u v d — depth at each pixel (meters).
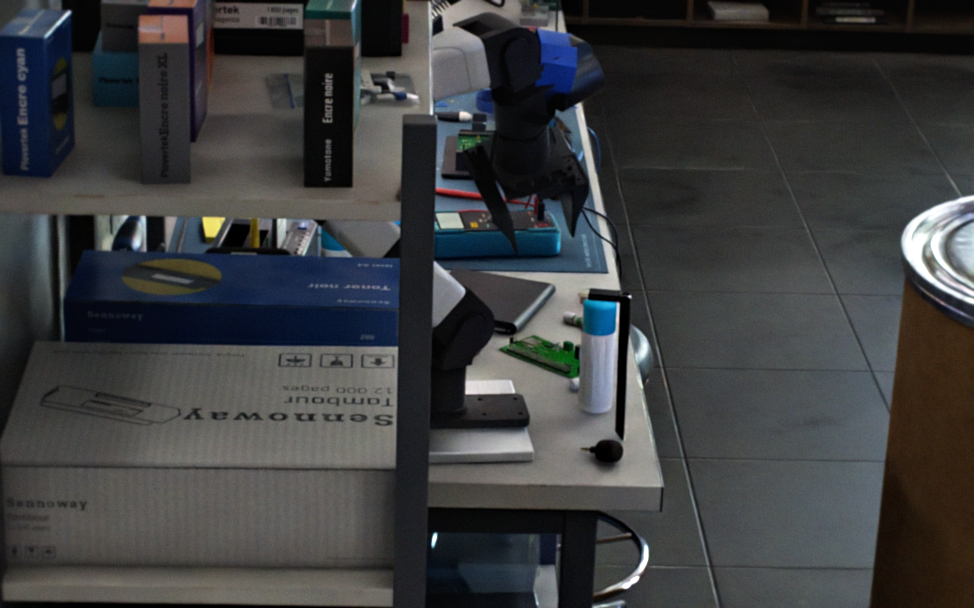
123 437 1.857
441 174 3.408
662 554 4.278
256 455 1.835
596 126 6.654
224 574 1.841
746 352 5.166
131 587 1.821
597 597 3.602
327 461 1.829
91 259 2.202
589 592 2.566
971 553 3.128
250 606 2.107
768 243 5.812
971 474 3.095
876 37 7.463
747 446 4.717
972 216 3.344
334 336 2.124
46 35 1.693
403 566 1.818
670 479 4.566
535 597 2.866
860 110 6.883
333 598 1.829
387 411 1.920
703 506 4.463
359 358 2.020
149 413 1.900
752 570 4.232
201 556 1.846
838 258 5.731
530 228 3.114
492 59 2.456
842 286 5.556
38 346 2.018
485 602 2.851
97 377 1.962
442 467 2.532
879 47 7.476
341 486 1.828
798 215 6.012
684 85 7.061
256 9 2.031
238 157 1.788
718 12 7.418
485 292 2.963
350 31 1.727
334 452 1.844
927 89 7.108
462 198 3.336
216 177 1.743
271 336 2.123
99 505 1.826
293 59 2.040
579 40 2.528
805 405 4.912
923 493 3.182
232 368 1.991
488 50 2.450
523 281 3.003
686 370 5.063
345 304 2.118
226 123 1.866
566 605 2.572
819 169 6.363
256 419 1.895
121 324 2.117
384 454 1.844
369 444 1.859
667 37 7.446
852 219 5.997
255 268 2.194
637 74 7.154
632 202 6.063
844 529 4.393
